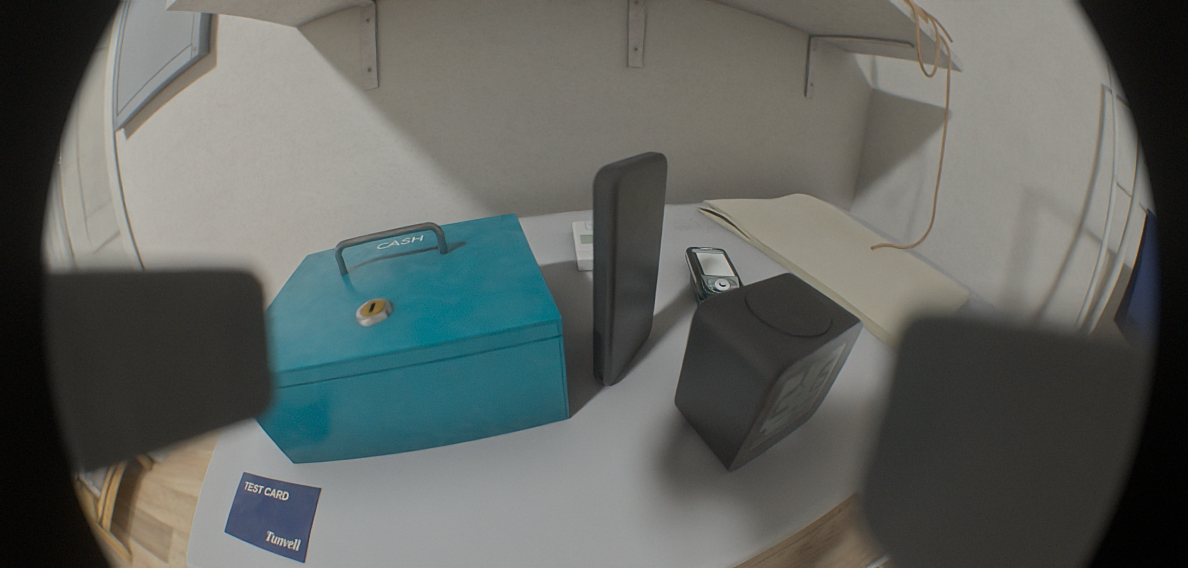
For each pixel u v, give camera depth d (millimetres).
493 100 440
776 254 411
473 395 175
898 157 575
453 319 165
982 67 267
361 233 476
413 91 395
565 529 150
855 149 665
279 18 204
